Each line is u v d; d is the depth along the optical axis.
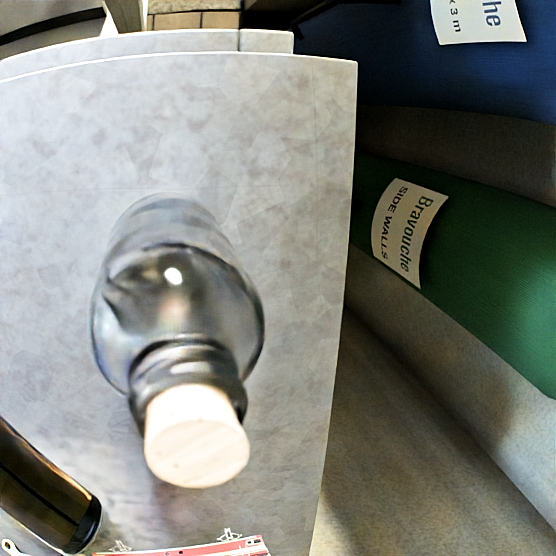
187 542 0.213
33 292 0.136
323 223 0.160
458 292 0.389
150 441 0.054
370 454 0.589
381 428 0.644
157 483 0.187
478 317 0.373
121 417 0.167
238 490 0.204
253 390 0.181
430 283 0.446
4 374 0.143
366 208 0.559
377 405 0.700
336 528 0.461
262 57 0.130
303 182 0.152
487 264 0.346
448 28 0.281
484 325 0.366
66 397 0.156
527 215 0.337
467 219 0.384
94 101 0.119
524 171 0.467
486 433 0.574
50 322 0.143
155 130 0.130
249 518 0.217
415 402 0.705
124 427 0.169
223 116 0.134
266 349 0.174
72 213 0.131
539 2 0.178
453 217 0.403
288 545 0.241
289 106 0.139
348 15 0.473
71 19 0.615
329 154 0.150
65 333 0.146
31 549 0.187
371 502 0.500
